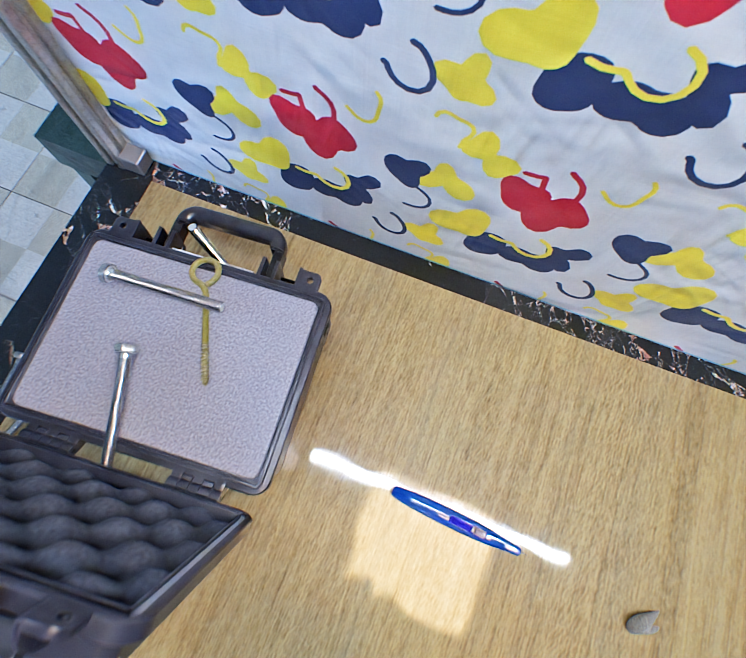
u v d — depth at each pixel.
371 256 0.662
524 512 0.566
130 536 0.325
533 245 0.533
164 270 0.496
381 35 0.360
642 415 0.601
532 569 0.548
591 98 0.342
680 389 0.612
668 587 0.545
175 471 0.440
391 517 0.562
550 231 0.498
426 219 0.567
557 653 0.524
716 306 0.509
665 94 0.319
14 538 0.287
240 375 0.465
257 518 0.560
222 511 0.410
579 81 0.333
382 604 0.536
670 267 0.479
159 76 0.511
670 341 0.613
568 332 0.633
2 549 0.257
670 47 0.292
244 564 0.546
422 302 0.642
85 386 0.460
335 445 0.586
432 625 0.530
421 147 0.455
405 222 0.591
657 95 0.322
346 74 0.408
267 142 0.547
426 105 0.405
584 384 0.612
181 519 0.392
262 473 0.437
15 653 0.215
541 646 0.526
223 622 0.529
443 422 0.595
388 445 0.586
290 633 0.527
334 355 0.619
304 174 0.579
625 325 0.619
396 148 0.470
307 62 0.412
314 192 0.609
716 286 0.479
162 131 0.615
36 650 0.220
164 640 0.523
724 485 0.578
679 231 0.429
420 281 0.651
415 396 0.604
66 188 1.546
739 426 0.599
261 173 0.616
